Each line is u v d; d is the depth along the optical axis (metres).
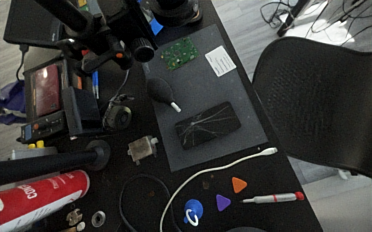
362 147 0.414
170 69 0.344
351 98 0.475
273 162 0.274
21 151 0.281
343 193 0.744
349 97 0.478
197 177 0.290
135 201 0.301
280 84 0.526
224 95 0.312
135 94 0.351
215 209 0.274
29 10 0.398
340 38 1.010
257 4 1.166
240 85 0.310
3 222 0.189
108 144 0.335
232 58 0.329
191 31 0.360
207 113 0.301
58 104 0.366
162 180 0.300
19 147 1.266
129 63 0.303
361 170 0.384
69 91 0.291
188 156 0.299
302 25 1.072
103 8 0.198
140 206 0.297
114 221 0.300
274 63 0.536
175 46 0.354
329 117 0.484
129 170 0.316
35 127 0.327
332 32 1.027
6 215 0.192
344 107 0.478
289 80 0.525
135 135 0.330
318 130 0.479
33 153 0.297
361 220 0.568
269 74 0.535
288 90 0.520
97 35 0.211
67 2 0.173
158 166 0.307
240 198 0.271
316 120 0.489
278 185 0.265
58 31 0.413
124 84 0.361
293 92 0.520
